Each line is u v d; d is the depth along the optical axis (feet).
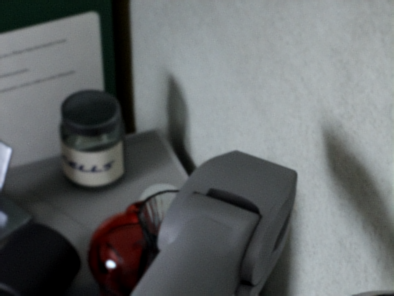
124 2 4.831
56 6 4.534
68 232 4.241
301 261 3.809
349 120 3.147
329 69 3.168
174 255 2.736
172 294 2.647
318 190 3.495
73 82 4.849
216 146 4.272
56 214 4.295
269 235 2.867
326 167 3.387
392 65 2.827
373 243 3.241
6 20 4.454
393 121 2.910
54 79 4.783
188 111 4.461
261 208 2.895
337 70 3.123
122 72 5.195
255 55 3.643
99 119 4.195
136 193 4.416
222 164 3.003
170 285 2.663
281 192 2.947
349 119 3.145
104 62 4.865
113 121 4.202
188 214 2.830
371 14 2.849
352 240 3.370
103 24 4.721
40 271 3.795
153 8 4.484
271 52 3.515
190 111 4.438
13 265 3.763
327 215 3.488
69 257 3.904
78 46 4.731
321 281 3.696
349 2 2.939
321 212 3.525
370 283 3.342
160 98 4.761
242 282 2.901
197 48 4.141
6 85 4.671
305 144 3.482
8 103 4.741
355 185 3.237
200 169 2.968
